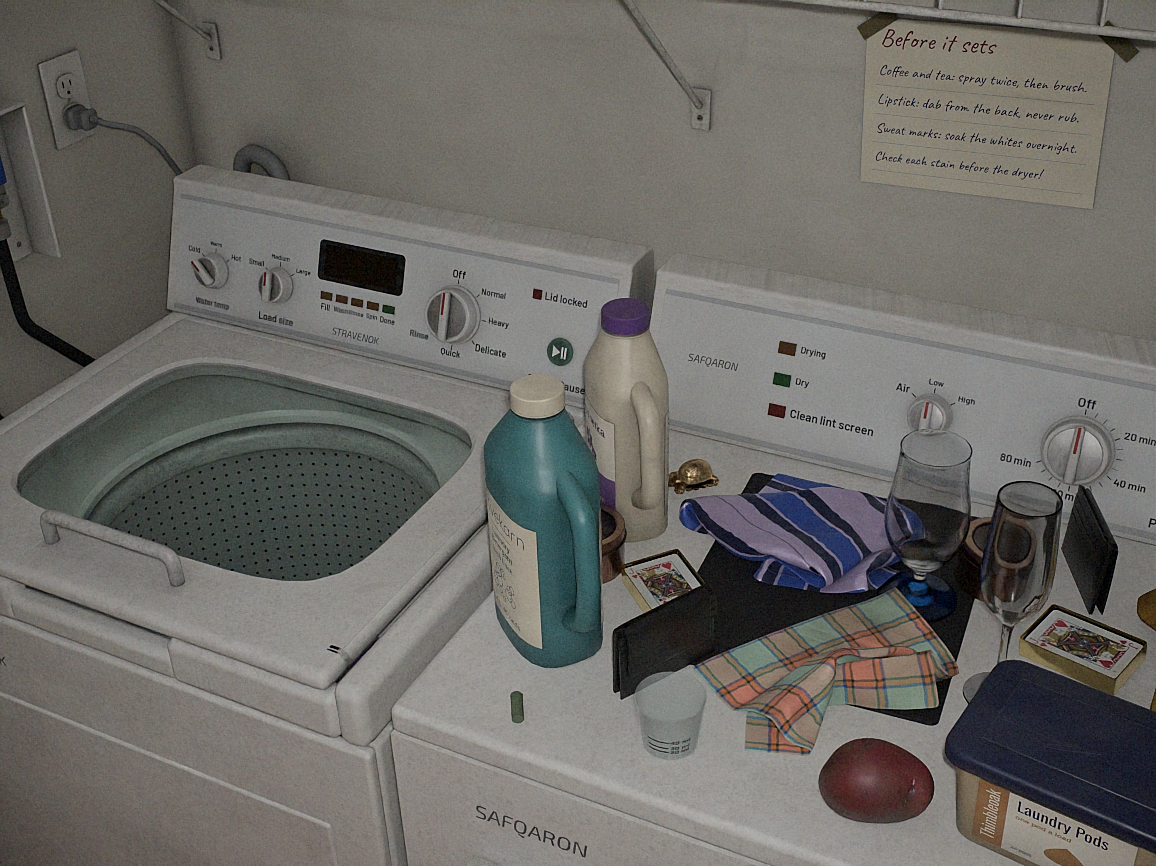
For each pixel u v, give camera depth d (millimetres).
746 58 1624
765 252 1738
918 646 1311
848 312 1534
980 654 1309
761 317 1579
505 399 1710
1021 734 1075
